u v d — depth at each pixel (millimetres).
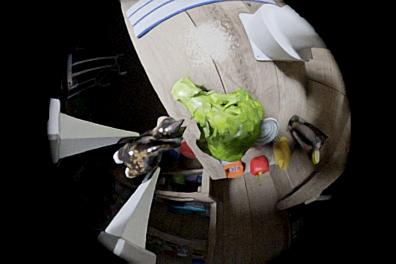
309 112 153
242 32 102
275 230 185
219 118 120
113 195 805
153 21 84
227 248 225
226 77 169
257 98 185
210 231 298
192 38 124
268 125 213
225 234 360
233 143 85
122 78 873
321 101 82
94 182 1802
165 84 188
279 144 211
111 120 1334
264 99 183
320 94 78
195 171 823
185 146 976
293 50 51
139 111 1175
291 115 190
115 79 868
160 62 157
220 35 115
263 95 178
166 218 619
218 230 392
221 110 139
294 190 232
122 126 1388
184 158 1389
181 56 150
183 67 164
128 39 534
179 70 169
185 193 438
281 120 206
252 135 80
